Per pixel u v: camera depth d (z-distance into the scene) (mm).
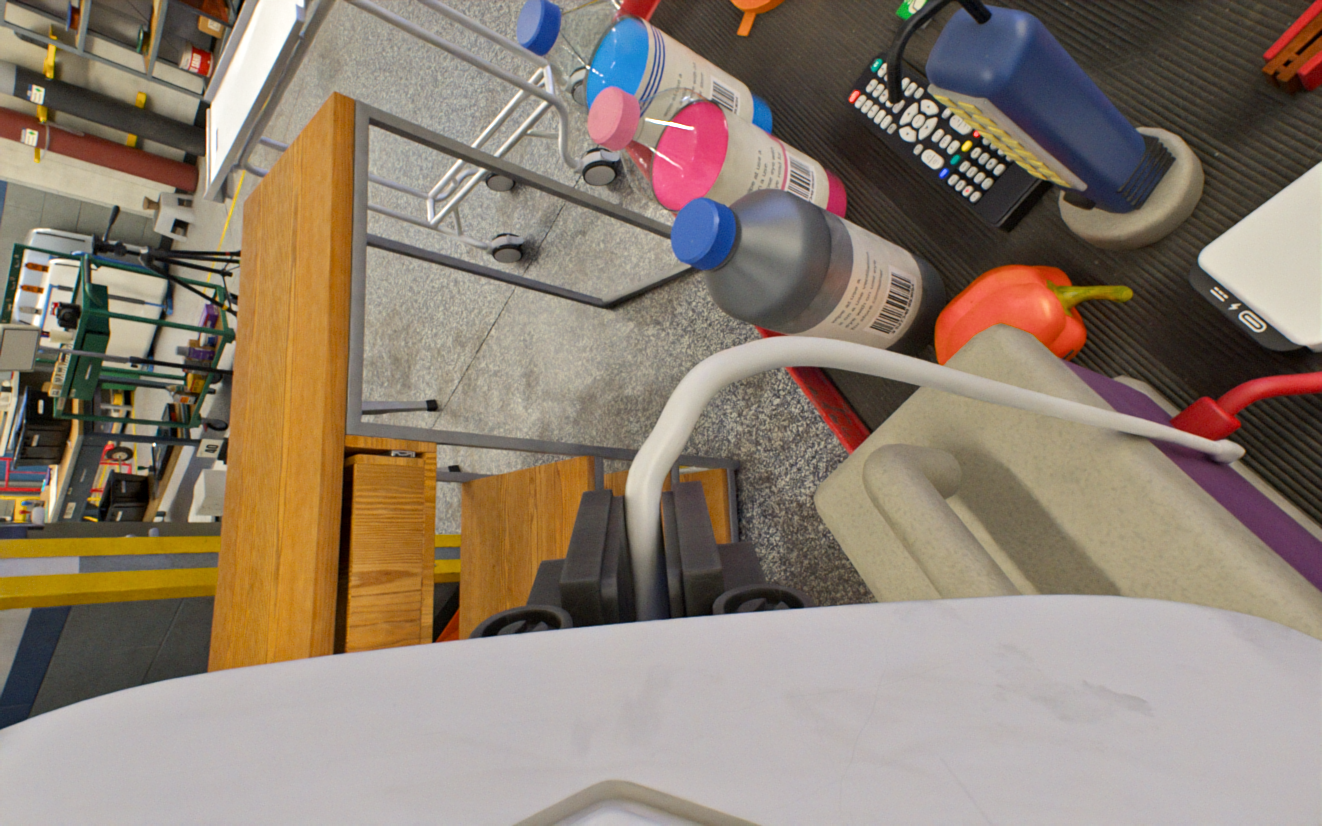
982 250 553
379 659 56
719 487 1771
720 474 1773
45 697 2104
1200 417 400
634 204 2224
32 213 6613
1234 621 52
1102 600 55
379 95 3803
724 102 663
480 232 2904
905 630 52
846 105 630
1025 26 320
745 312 473
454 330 2979
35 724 54
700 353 1955
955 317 491
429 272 3198
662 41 616
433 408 3006
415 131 1355
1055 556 309
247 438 1429
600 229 2335
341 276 1215
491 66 1979
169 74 6249
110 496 5802
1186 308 460
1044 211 525
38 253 6715
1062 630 51
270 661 1200
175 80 6293
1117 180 419
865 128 639
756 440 1786
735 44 764
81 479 4970
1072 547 305
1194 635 50
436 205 3212
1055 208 520
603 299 2244
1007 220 526
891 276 511
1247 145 450
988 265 549
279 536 1239
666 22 849
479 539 1760
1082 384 323
